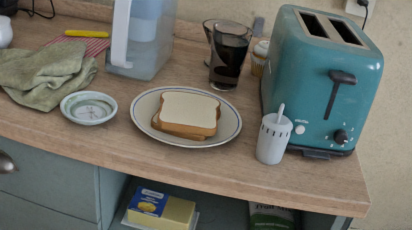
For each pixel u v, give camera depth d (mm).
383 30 1017
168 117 609
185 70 848
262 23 1027
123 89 720
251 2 1008
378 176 1224
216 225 809
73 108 609
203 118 629
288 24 646
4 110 568
